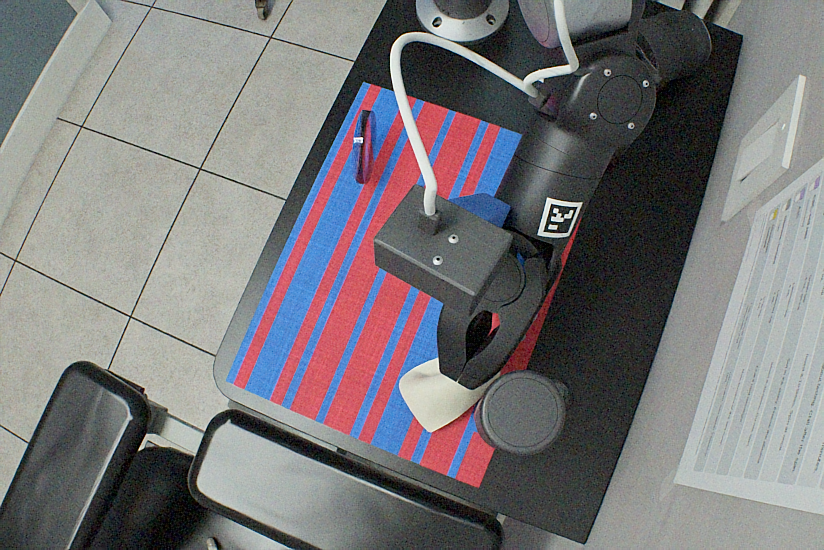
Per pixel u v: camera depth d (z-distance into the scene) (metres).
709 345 0.486
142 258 1.663
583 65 0.415
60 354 1.621
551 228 0.468
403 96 0.354
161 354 1.607
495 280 0.480
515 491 0.622
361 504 0.641
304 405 0.649
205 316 1.621
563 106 0.426
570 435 0.630
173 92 1.761
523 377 0.401
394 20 0.738
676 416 0.501
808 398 0.292
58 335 1.632
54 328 1.637
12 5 1.439
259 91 1.744
